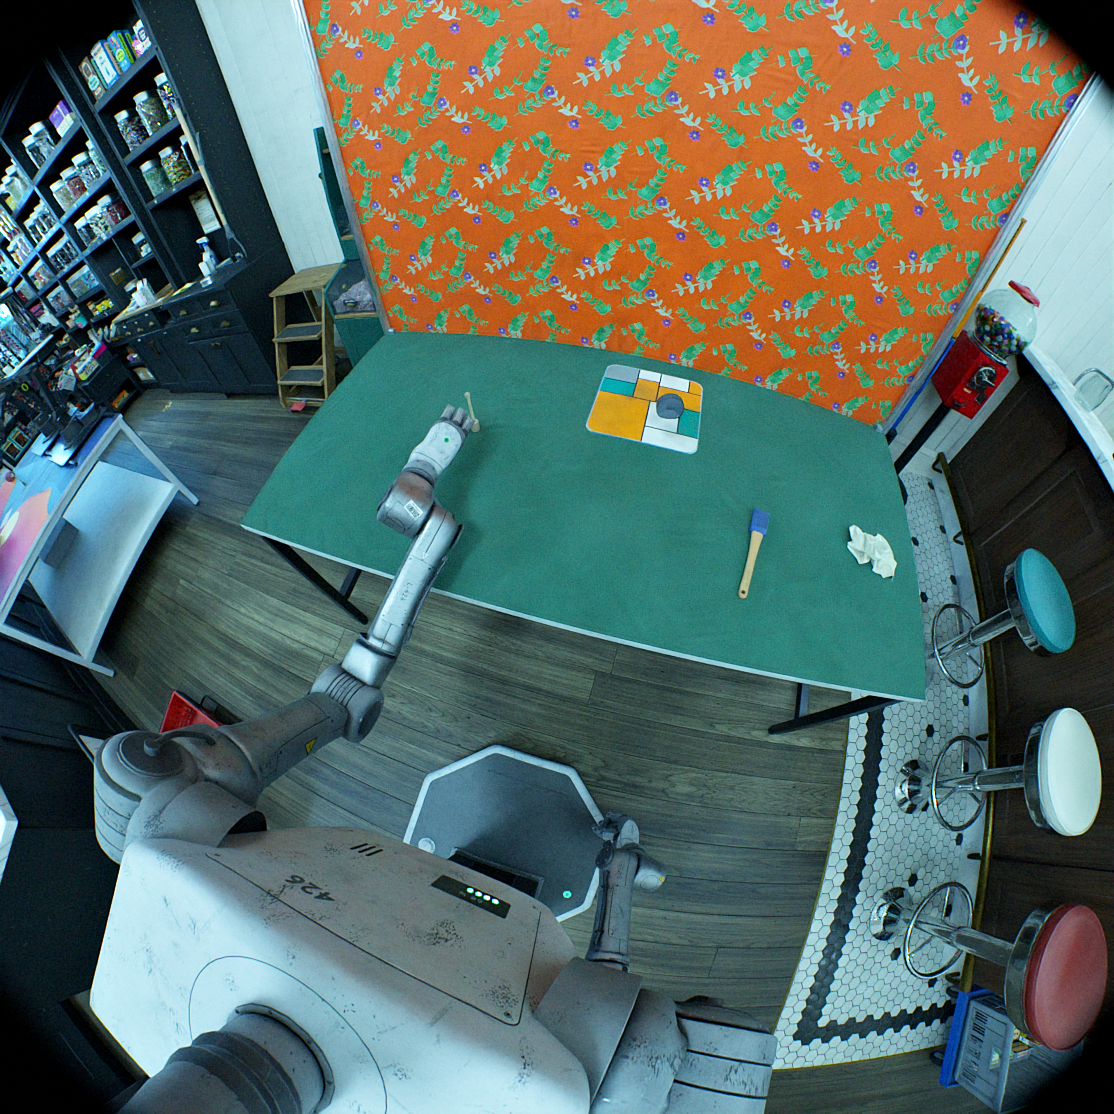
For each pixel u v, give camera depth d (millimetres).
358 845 287
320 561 1585
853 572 729
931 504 1712
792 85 337
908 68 220
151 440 2134
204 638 1402
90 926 346
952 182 340
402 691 1337
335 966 111
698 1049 116
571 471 849
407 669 1375
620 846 740
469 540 775
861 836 1012
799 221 579
